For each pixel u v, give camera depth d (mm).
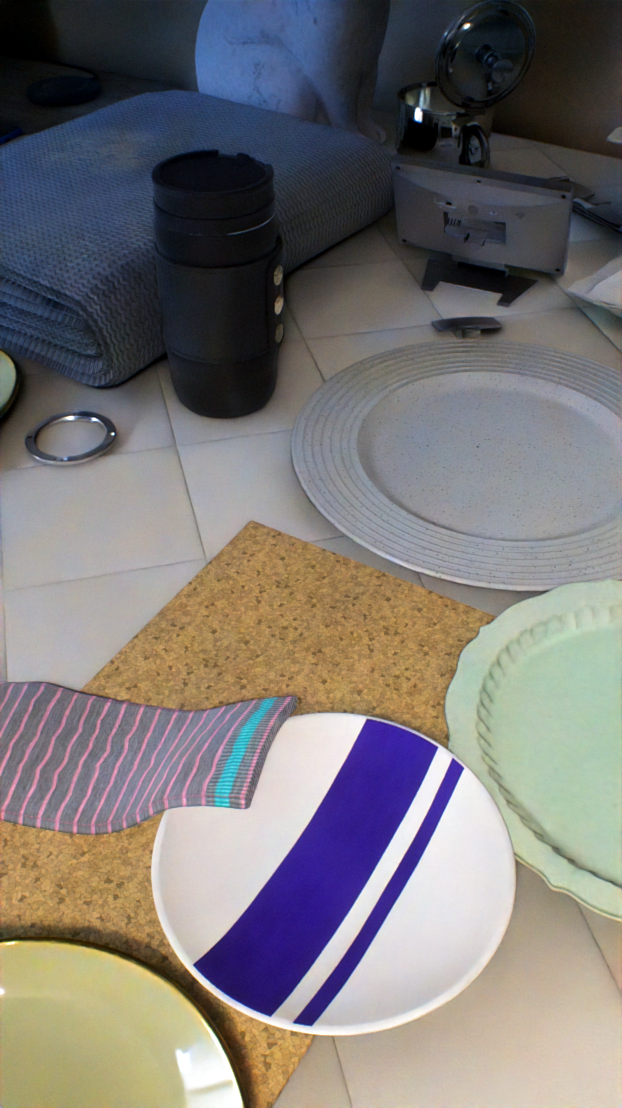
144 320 712
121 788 463
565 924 428
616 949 420
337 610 563
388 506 613
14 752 477
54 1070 371
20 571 593
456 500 630
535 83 1159
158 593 579
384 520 602
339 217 853
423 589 576
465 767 453
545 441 678
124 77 1417
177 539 615
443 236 837
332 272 882
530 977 411
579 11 1089
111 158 848
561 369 730
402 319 820
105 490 650
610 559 576
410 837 442
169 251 630
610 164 1082
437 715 508
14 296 738
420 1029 395
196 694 517
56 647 547
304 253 837
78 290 688
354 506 611
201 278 631
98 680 524
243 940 402
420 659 536
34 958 394
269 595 572
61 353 741
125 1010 386
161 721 496
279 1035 388
